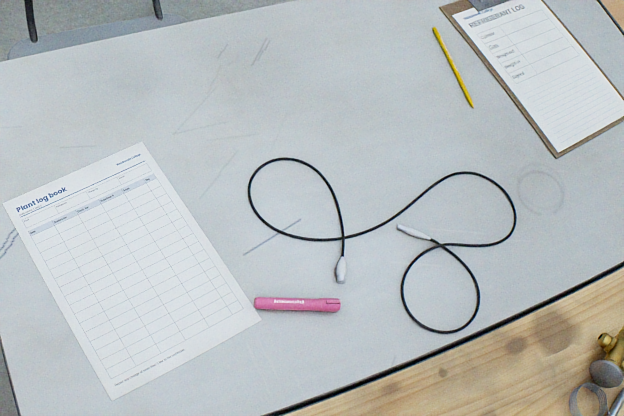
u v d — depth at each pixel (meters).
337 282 0.938
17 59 1.160
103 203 1.016
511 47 1.163
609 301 0.899
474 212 0.993
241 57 1.158
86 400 0.864
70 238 0.987
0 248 0.981
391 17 1.206
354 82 1.129
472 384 0.850
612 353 0.822
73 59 1.159
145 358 0.892
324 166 1.044
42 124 1.091
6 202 1.018
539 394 0.834
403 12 1.213
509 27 1.190
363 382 0.875
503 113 1.091
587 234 0.963
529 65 1.141
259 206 1.010
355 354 0.885
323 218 0.997
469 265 0.947
